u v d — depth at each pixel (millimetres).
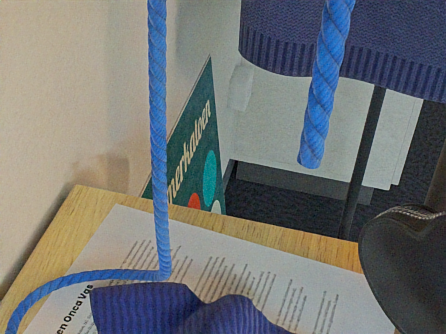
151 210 587
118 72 708
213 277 532
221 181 1359
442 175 540
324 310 516
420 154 2068
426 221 458
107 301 484
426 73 806
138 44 760
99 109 670
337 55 194
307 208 1826
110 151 735
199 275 533
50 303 498
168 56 914
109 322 474
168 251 411
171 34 906
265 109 1725
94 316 477
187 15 980
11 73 467
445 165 535
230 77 1554
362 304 524
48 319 487
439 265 446
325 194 1866
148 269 533
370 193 1834
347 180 1795
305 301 521
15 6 454
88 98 632
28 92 500
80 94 609
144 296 490
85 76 613
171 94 978
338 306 520
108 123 708
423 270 459
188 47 1031
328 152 1758
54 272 522
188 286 523
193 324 471
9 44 456
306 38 812
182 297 496
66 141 598
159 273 451
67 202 585
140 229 567
